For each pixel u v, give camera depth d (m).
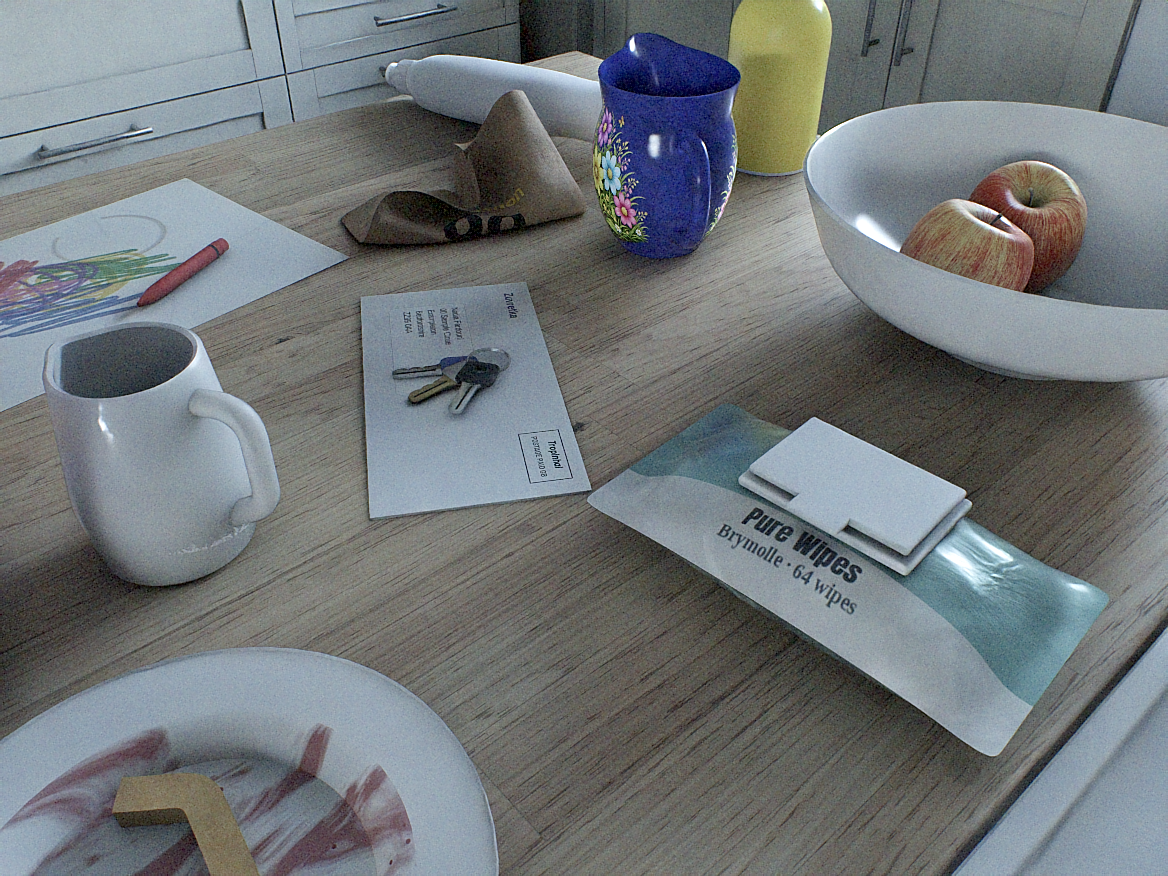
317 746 0.364
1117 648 0.420
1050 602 0.402
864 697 0.399
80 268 0.683
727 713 0.392
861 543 0.396
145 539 0.419
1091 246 0.660
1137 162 0.658
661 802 0.361
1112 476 0.512
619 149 0.647
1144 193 0.656
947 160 0.691
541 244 0.718
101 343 0.430
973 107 0.684
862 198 0.665
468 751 0.378
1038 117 0.681
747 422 0.492
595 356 0.599
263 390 0.568
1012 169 0.622
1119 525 0.482
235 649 0.390
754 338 0.617
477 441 0.529
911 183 0.687
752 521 0.416
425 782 0.347
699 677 0.406
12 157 1.741
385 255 0.703
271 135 0.886
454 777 0.347
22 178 1.775
